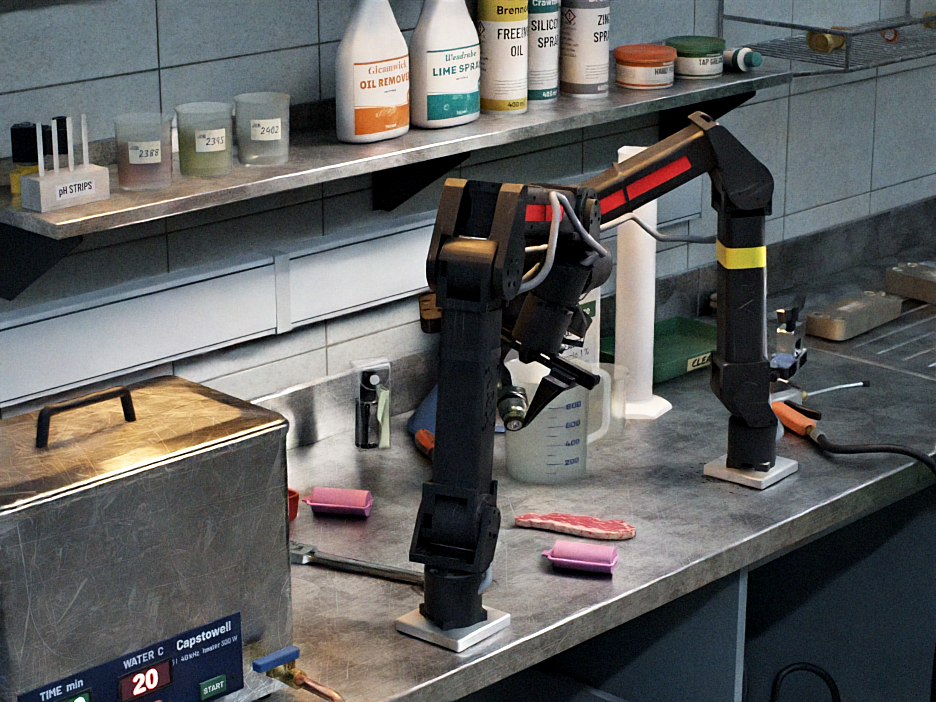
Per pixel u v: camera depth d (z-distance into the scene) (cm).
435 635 213.8
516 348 238.5
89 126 237.5
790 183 338.7
